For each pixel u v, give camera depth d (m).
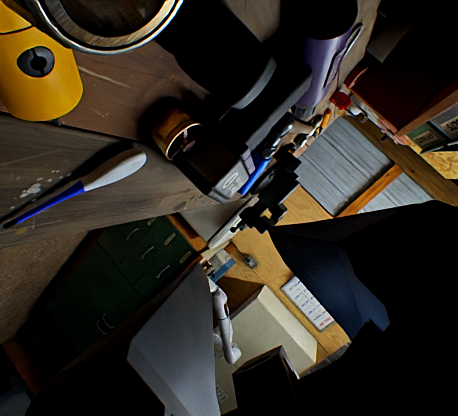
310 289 0.113
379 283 0.059
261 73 0.195
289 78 0.326
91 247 2.409
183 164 0.311
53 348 3.204
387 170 2.307
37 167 0.212
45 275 2.447
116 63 0.192
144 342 0.073
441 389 0.060
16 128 0.175
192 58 0.199
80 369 0.067
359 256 0.063
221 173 0.304
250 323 2.274
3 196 0.208
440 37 0.686
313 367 2.639
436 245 0.062
